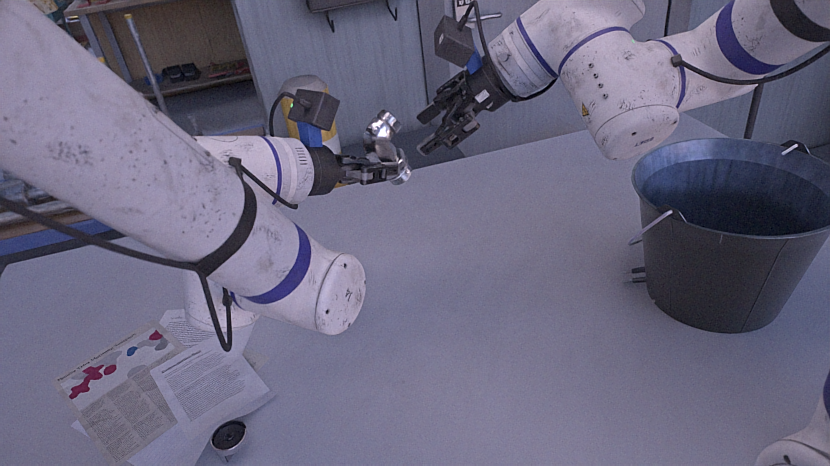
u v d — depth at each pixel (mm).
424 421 904
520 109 2309
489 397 927
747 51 647
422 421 904
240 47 4807
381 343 1056
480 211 1384
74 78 359
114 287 1303
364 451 872
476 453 846
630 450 821
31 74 334
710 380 904
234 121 4212
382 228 1373
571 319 1050
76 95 360
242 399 981
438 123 2228
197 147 471
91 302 1267
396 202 1465
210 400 987
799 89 2647
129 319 1202
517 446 848
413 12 1989
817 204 951
